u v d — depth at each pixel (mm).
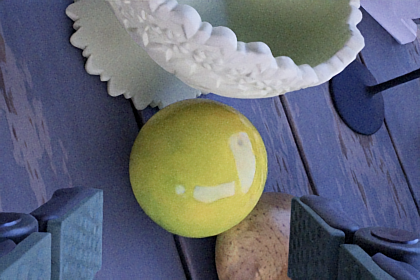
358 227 98
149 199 210
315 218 104
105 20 258
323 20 246
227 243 238
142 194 213
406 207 397
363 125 384
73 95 246
